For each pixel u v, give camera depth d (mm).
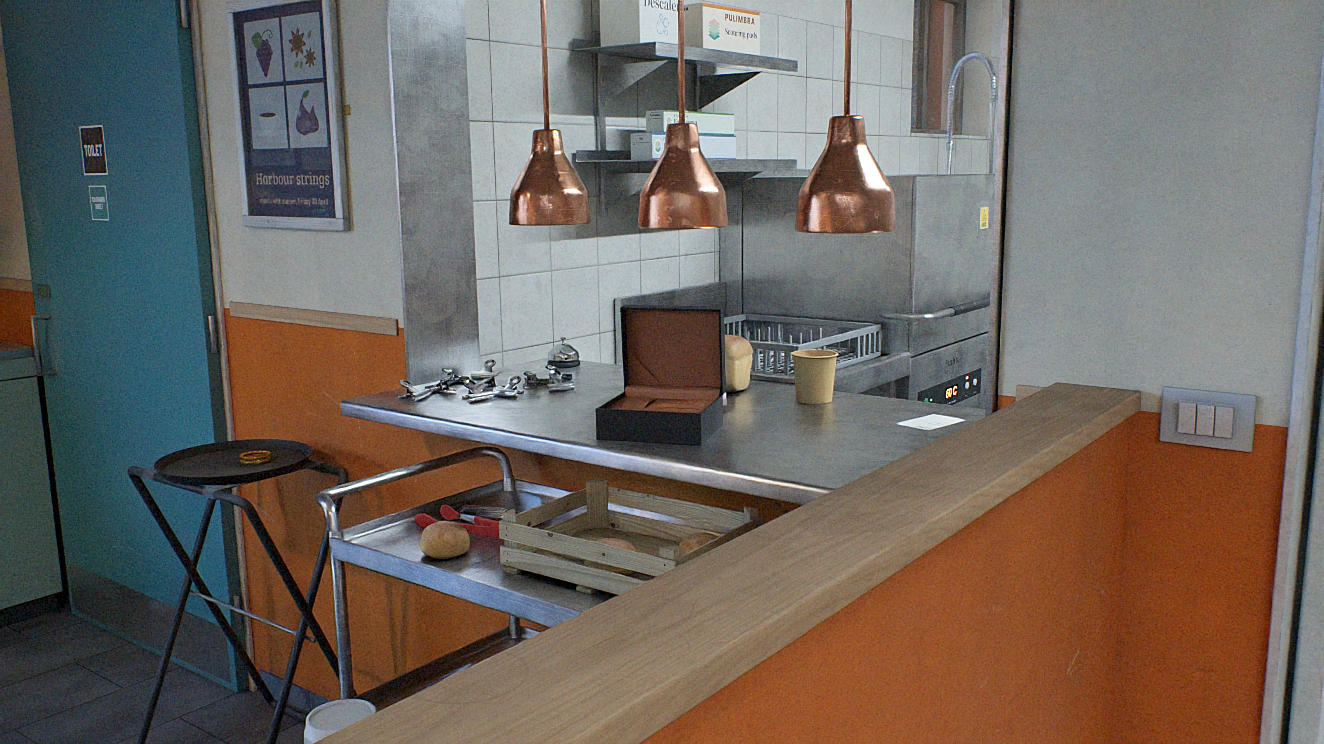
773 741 845
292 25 2624
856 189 1891
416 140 2506
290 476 2940
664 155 2150
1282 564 1505
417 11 2471
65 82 3233
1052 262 1641
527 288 3004
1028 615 1314
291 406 2887
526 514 1900
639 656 742
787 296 3584
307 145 2660
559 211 2326
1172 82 1506
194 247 2951
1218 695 1594
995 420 1416
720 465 1846
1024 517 1266
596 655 745
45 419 3786
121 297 3230
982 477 1158
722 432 2077
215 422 3040
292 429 2901
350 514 2804
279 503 2992
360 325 2649
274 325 2877
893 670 1013
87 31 3112
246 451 2801
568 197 2333
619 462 1955
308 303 2772
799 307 3563
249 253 2895
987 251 3753
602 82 3135
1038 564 1325
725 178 3504
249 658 3026
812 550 944
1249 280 1486
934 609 1077
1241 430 1514
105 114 3123
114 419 3372
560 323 3124
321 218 2655
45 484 3698
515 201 2350
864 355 3305
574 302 3162
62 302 3459
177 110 2898
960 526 1077
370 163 2545
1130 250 1572
